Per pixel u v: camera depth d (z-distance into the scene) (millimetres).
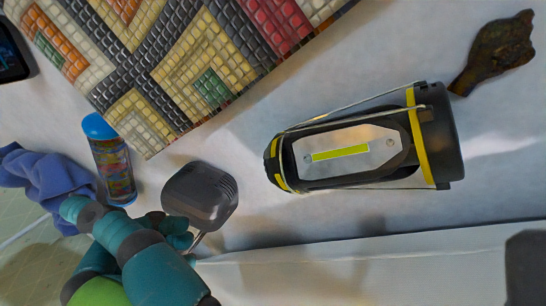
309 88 223
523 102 168
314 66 209
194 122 270
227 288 347
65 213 135
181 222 174
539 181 193
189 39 213
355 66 196
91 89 261
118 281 108
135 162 428
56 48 248
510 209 216
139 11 219
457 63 169
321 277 260
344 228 317
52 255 865
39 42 248
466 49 163
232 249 485
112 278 110
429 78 181
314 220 333
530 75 159
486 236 192
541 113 168
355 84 204
